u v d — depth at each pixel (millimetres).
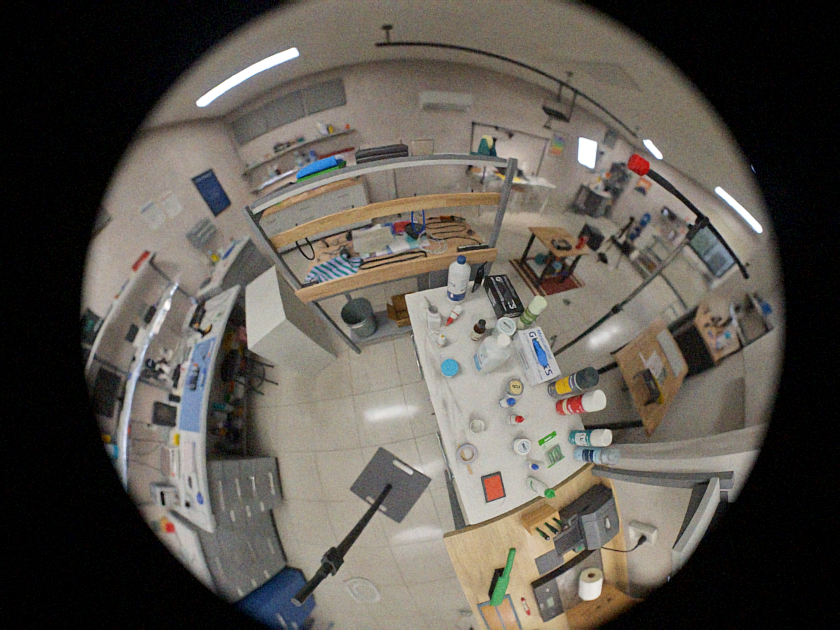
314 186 454
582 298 1943
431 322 674
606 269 2326
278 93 732
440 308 776
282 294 1099
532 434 494
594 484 346
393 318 1439
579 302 1905
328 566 174
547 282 2065
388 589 407
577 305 1878
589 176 2917
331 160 415
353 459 1081
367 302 1404
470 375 620
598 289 2049
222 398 1015
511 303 715
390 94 1342
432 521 828
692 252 1565
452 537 312
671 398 533
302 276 2176
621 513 217
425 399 1368
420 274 965
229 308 912
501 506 366
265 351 884
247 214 387
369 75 1009
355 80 1020
